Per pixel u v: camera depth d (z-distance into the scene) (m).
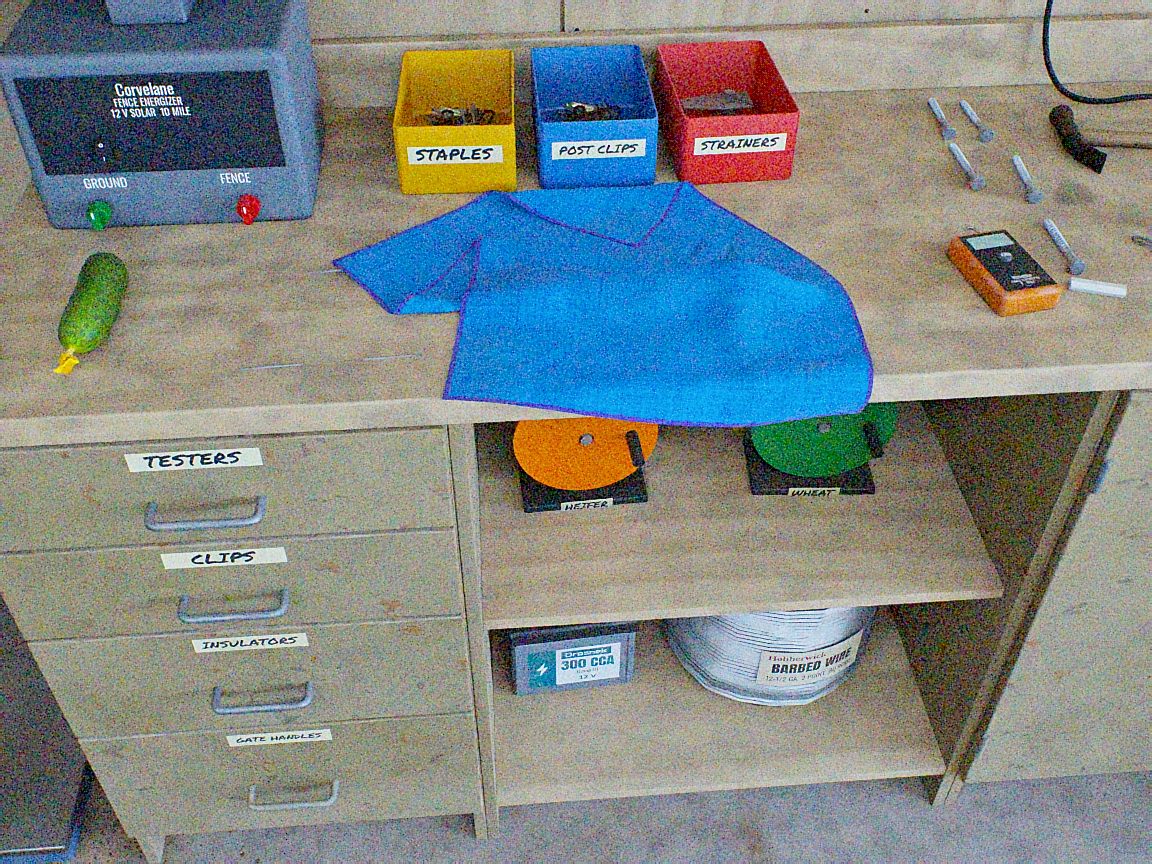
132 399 1.117
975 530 1.550
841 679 1.782
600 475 1.557
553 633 1.698
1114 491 1.292
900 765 1.716
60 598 1.271
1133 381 1.178
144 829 1.610
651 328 1.195
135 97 1.221
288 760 1.523
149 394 1.122
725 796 1.797
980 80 1.595
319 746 1.506
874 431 1.509
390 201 1.380
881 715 1.779
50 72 1.198
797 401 1.145
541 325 1.195
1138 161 1.455
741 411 1.144
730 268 1.222
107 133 1.247
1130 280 1.267
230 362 1.158
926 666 1.775
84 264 1.209
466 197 1.387
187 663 1.367
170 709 1.426
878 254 1.302
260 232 1.330
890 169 1.439
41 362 1.157
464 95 1.517
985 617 1.543
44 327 1.199
